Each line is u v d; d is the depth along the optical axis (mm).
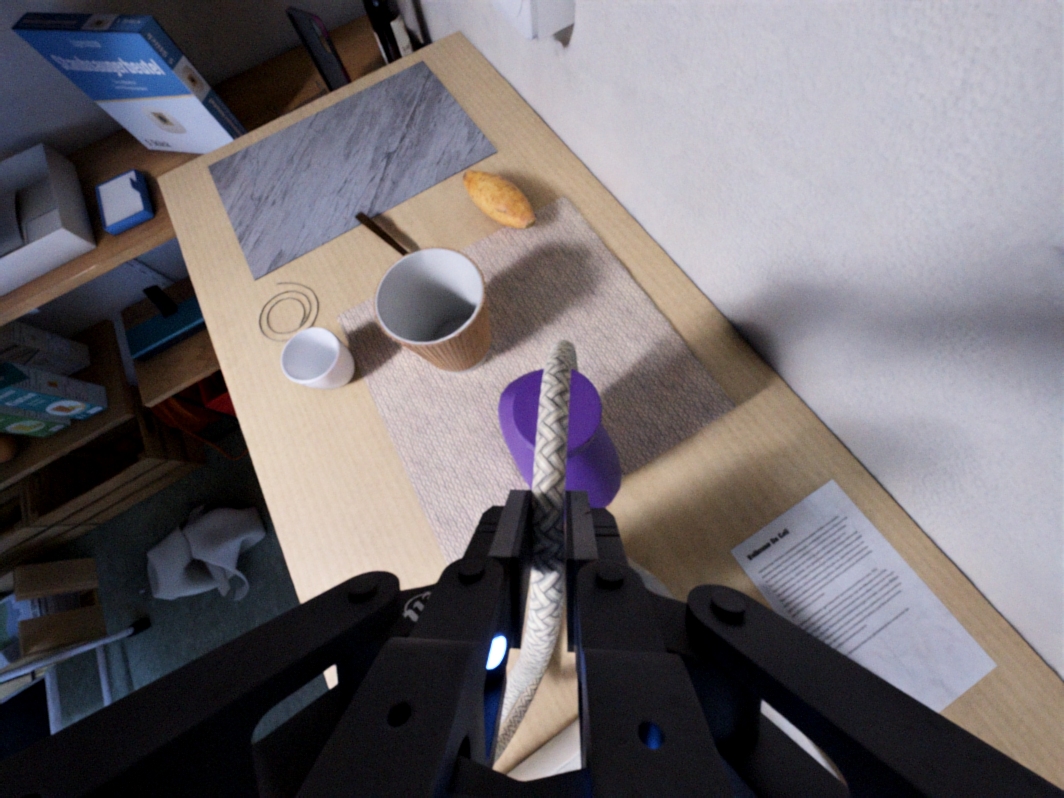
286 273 487
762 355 401
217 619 1201
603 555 82
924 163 206
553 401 112
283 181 537
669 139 354
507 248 465
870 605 320
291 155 552
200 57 767
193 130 681
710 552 344
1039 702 292
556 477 102
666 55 309
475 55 592
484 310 328
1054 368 204
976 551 303
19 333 899
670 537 351
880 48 197
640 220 463
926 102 192
